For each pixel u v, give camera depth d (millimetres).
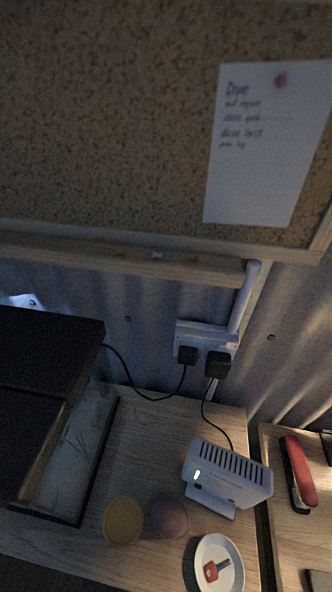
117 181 296
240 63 208
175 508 428
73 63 230
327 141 234
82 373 358
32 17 214
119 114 250
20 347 376
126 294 480
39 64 235
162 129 252
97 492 486
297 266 359
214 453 390
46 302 521
